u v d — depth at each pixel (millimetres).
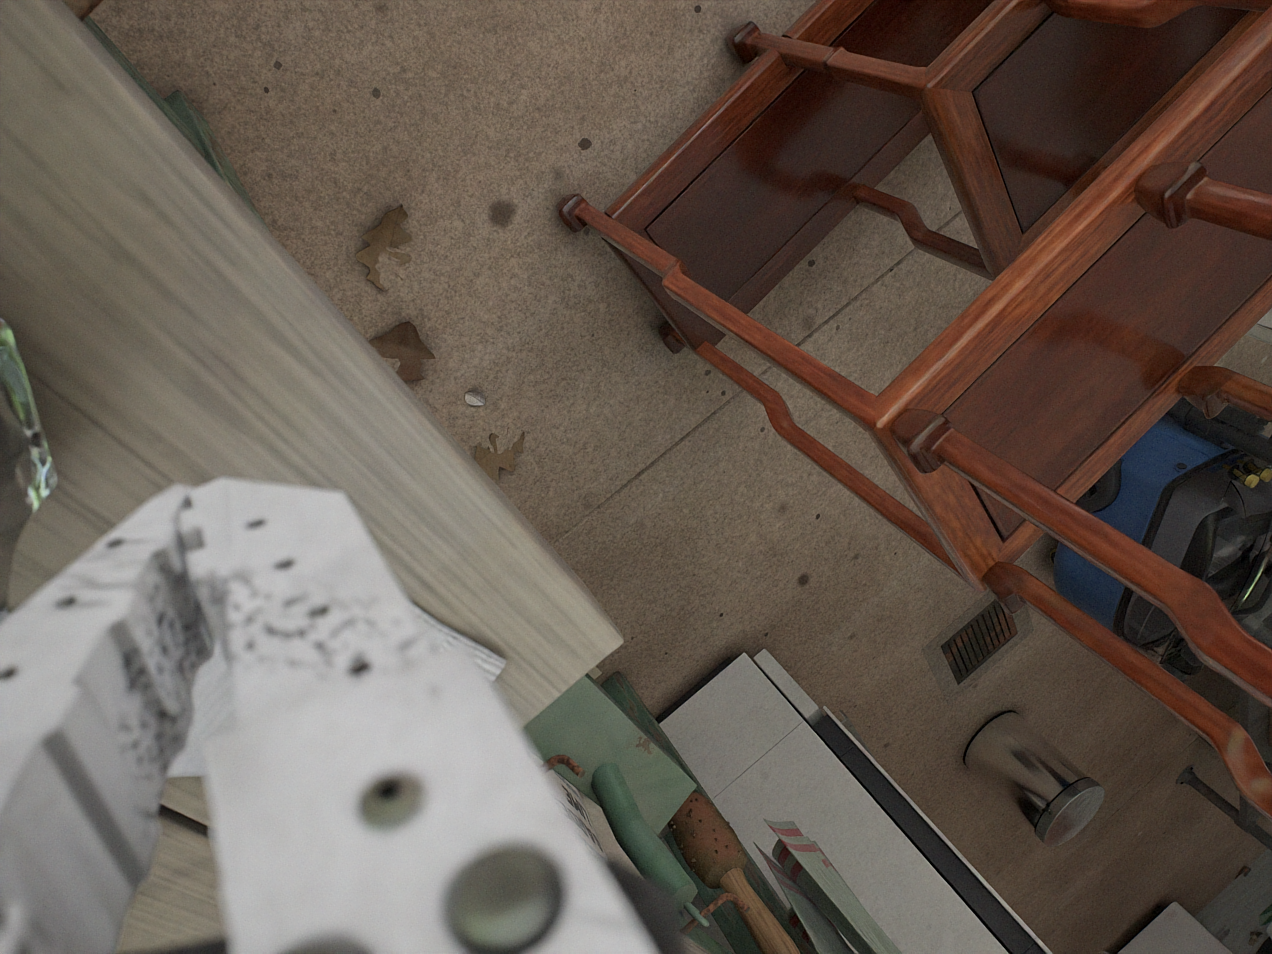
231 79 912
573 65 1067
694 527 1537
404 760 54
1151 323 775
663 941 52
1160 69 993
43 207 169
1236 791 3884
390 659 75
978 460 627
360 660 75
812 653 1883
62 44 159
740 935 1246
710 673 1747
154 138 172
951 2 1148
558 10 1029
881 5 1103
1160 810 3510
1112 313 741
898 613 1964
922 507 757
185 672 99
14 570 198
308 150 977
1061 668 2481
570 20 1040
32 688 76
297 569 88
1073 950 3879
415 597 253
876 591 1884
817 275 1398
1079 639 759
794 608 1779
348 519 96
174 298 187
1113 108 988
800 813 1480
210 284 189
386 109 994
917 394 675
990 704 2383
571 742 623
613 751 654
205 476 208
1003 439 754
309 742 56
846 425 1594
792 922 1057
